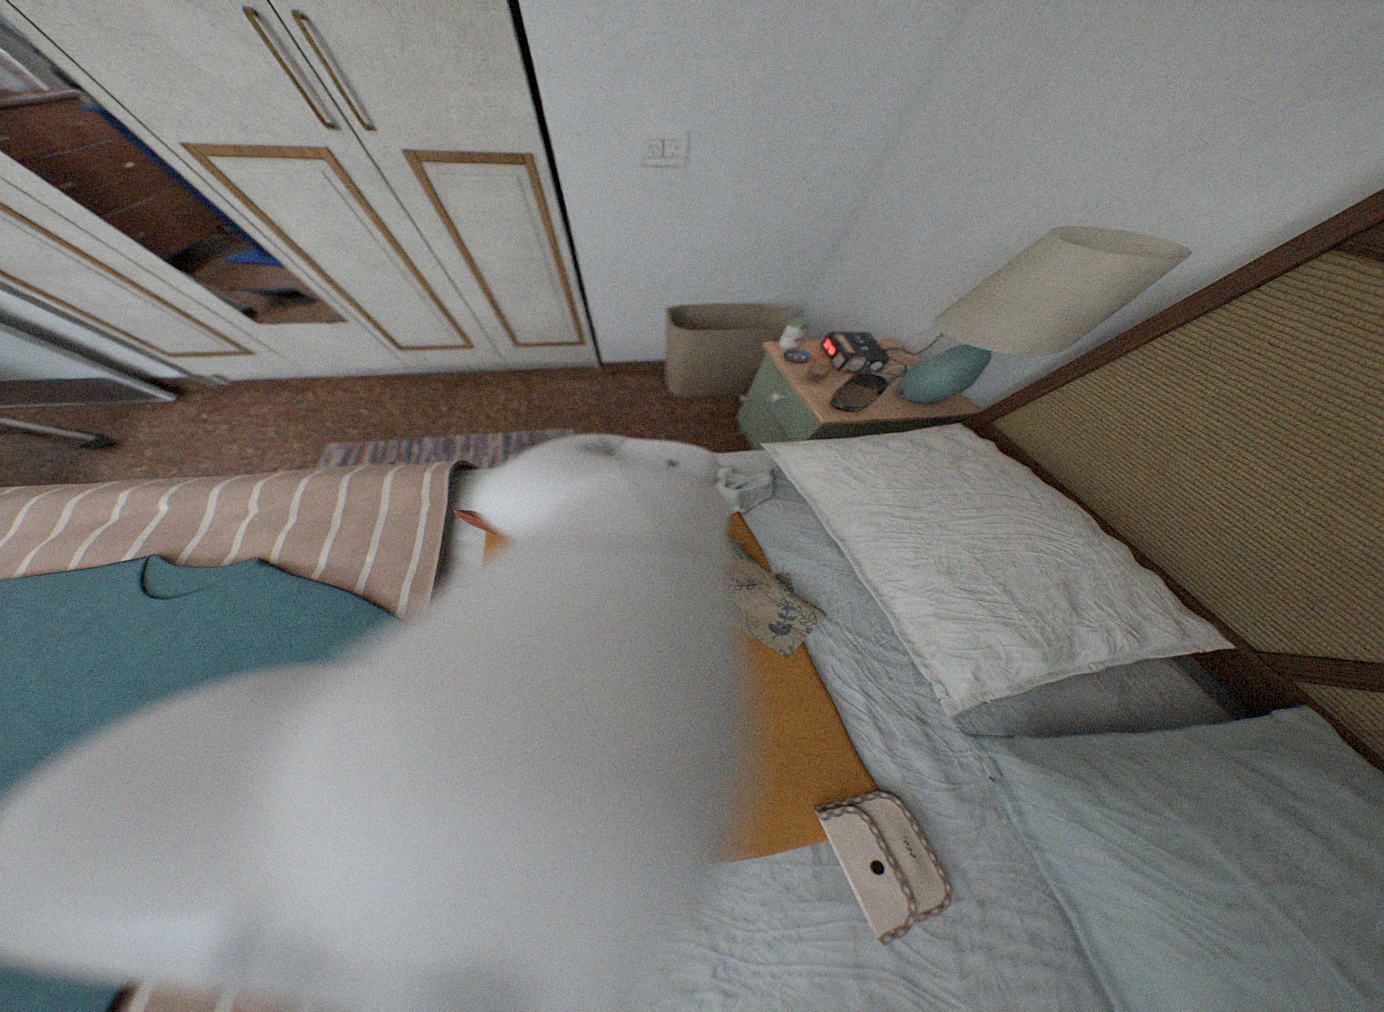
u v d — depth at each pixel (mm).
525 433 1349
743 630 491
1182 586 514
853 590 540
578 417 1434
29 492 560
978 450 582
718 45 678
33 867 68
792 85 744
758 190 937
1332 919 263
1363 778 339
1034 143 609
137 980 65
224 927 64
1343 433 377
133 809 73
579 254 1057
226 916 64
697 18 643
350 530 544
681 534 100
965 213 740
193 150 748
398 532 547
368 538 538
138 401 1365
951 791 396
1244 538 453
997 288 510
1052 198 601
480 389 1519
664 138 804
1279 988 244
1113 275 435
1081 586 429
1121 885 288
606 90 721
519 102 733
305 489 573
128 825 71
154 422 1317
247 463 1216
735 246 1086
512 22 641
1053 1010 307
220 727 89
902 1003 305
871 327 1061
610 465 157
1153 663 498
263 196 841
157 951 63
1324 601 407
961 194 740
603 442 229
